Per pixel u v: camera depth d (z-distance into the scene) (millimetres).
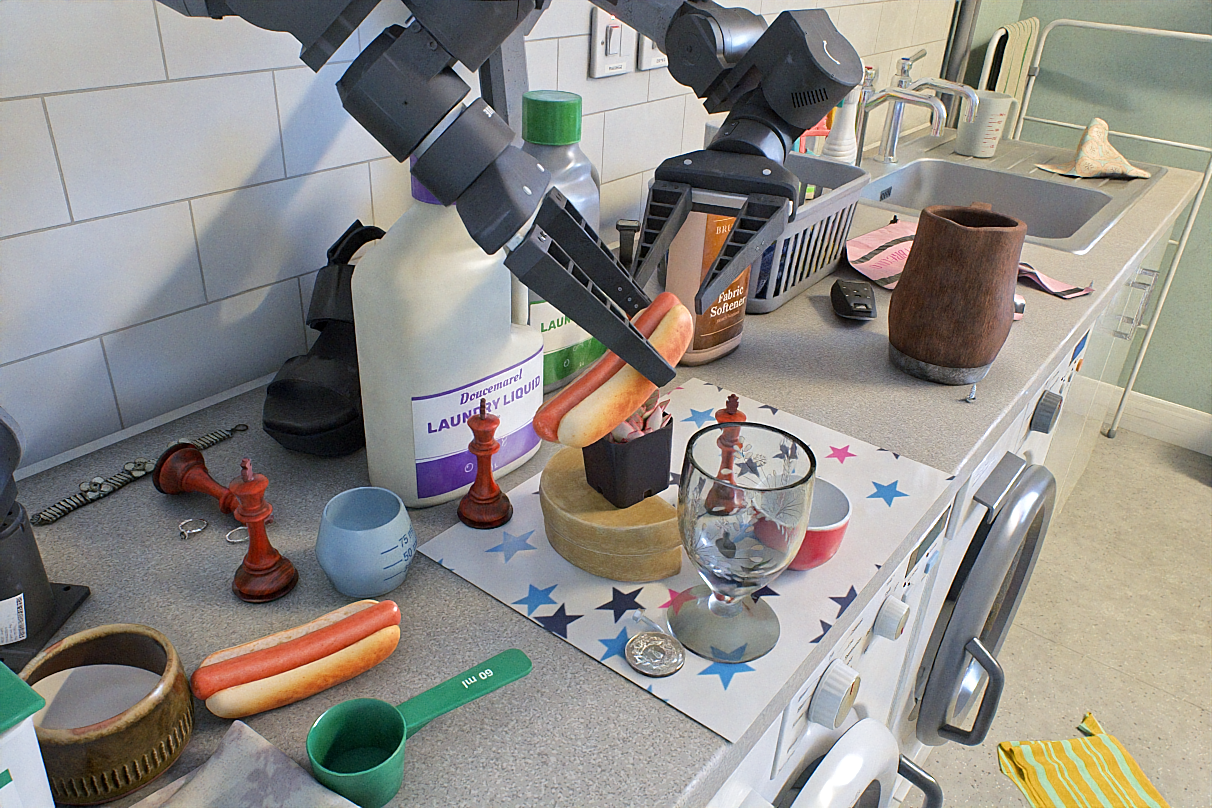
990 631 1502
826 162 1292
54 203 718
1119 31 2385
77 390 782
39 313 736
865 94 1671
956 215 1006
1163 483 2535
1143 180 1853
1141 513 2399
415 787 519
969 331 955
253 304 893
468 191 504
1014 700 1800
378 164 957
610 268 586
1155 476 2565
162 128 765
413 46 482
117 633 541
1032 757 1666
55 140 703
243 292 879
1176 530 2338
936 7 2046
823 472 830
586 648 620
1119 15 2445
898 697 1160
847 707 759
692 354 999
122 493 752
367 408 726
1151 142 2504
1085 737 1704
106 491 746
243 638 615
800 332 1107
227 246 849
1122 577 2158
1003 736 1719
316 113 877
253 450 818
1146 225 1580
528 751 545
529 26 953
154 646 544
